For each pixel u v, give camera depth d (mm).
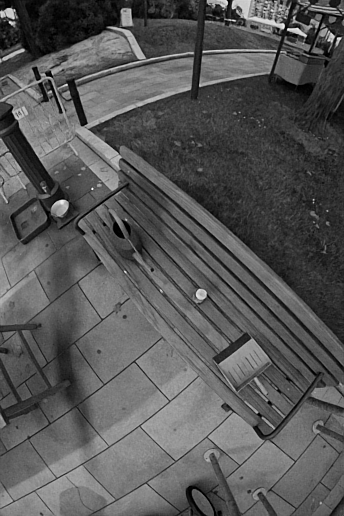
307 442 902
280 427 590
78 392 1137
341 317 1250
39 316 1380
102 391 1154
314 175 1973
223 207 1718
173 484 825
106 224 1246
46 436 946
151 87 3267
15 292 1459
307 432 943
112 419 1061
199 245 962
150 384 1190
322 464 782
